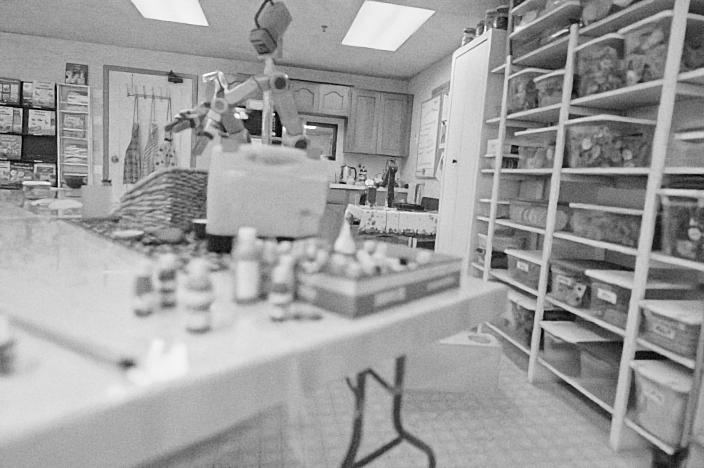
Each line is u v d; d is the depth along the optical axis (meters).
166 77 5.213
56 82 5.005
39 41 4.919
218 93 2.231
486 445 1.731
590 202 2.412
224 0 3.472
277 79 1.939
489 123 2.966
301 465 1.534
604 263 2.178
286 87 1.983
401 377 1.129
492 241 2.801
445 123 4.442
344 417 1.859
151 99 5.213
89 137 5.058
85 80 5.017
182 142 5.343
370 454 1.095
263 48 2.169
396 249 1.306
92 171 5.182
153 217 1.644
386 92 5.459
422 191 5.067
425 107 5.051
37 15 4.184
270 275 0.937
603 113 2.188
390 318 0.874
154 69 5.184
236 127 2.323
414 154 5.411
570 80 2.119
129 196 1.642
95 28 4.468
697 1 1.666
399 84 5.777
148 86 5.188
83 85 4.974
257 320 0.804
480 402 2.072
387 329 0.866
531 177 2.805
